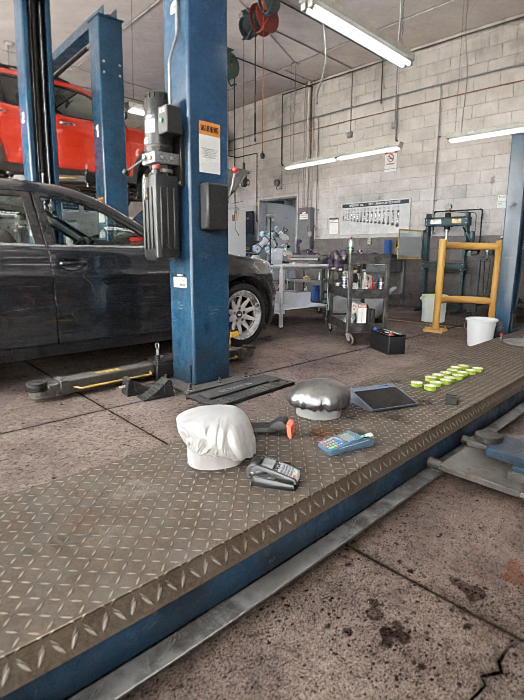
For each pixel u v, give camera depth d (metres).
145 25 6.577
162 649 0.922
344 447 1.581
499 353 3.271
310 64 7.986
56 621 0.835
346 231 8.720
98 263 3.175
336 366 3.557
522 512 1.511
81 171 5.885
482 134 5.670
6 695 0.737
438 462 1.711
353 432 1.665
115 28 5.098
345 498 1.386
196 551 1.053
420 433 1.773
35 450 1.981
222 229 2.812
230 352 3.566
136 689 0.875
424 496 1.623
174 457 1.550
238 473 1.440
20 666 0.763
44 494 1.295
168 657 0.902
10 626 0.819
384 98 7.675
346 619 1.061
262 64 8.007
